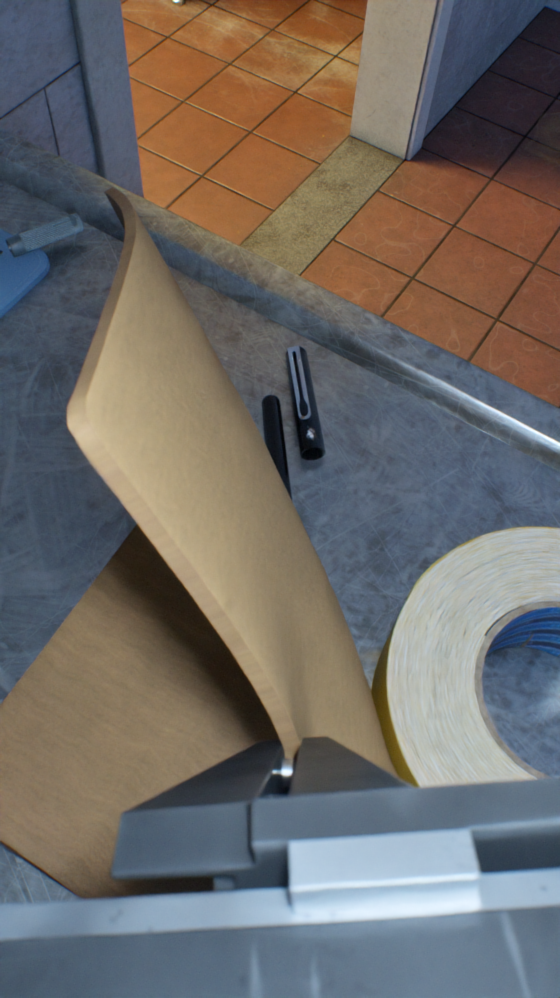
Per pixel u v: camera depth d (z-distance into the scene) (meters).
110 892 0.280
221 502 0.195
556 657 0.338
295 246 1.718
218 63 2.038
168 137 1.880
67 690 0.314
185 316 0.246
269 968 0.090
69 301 0.421
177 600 0.336
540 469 0.385
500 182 1.865
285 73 2.032
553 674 0.334
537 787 0.103
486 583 0.303
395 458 0.383
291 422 0.390
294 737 0.186
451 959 0.089
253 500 0.226
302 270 1.683
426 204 1.812
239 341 0.414
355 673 0.272
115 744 0.306
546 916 0.093
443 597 0.300
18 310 0.416
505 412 0.389
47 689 0.313
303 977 0.089
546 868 0.103
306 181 1.825
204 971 0.090
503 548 0.311
